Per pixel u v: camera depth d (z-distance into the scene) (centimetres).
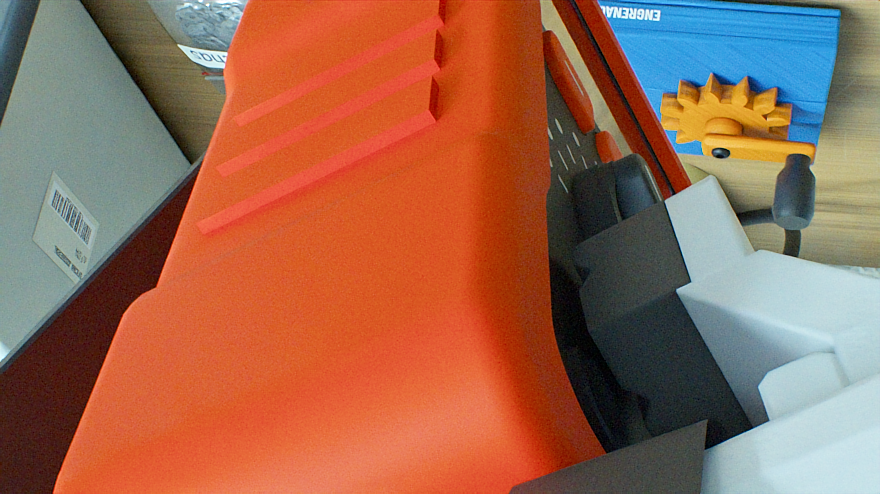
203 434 11.1
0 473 18.1
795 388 10.4
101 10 63.3
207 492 10.9
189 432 11.2
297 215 14.0
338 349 11.0
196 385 11.7
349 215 12.8
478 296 10.6
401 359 10.6
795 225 55.2
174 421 11.4
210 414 11.2
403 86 15.3
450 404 10.3
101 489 11.3
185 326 12.7
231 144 16.2
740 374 12.4
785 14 53.5
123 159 66.5
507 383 10.2
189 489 10.9
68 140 61.3
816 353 10.6
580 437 10.8
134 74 68.0
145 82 68.6
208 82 67.5
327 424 10.6
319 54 17.1
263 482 10.7
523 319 10.7
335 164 14.4
